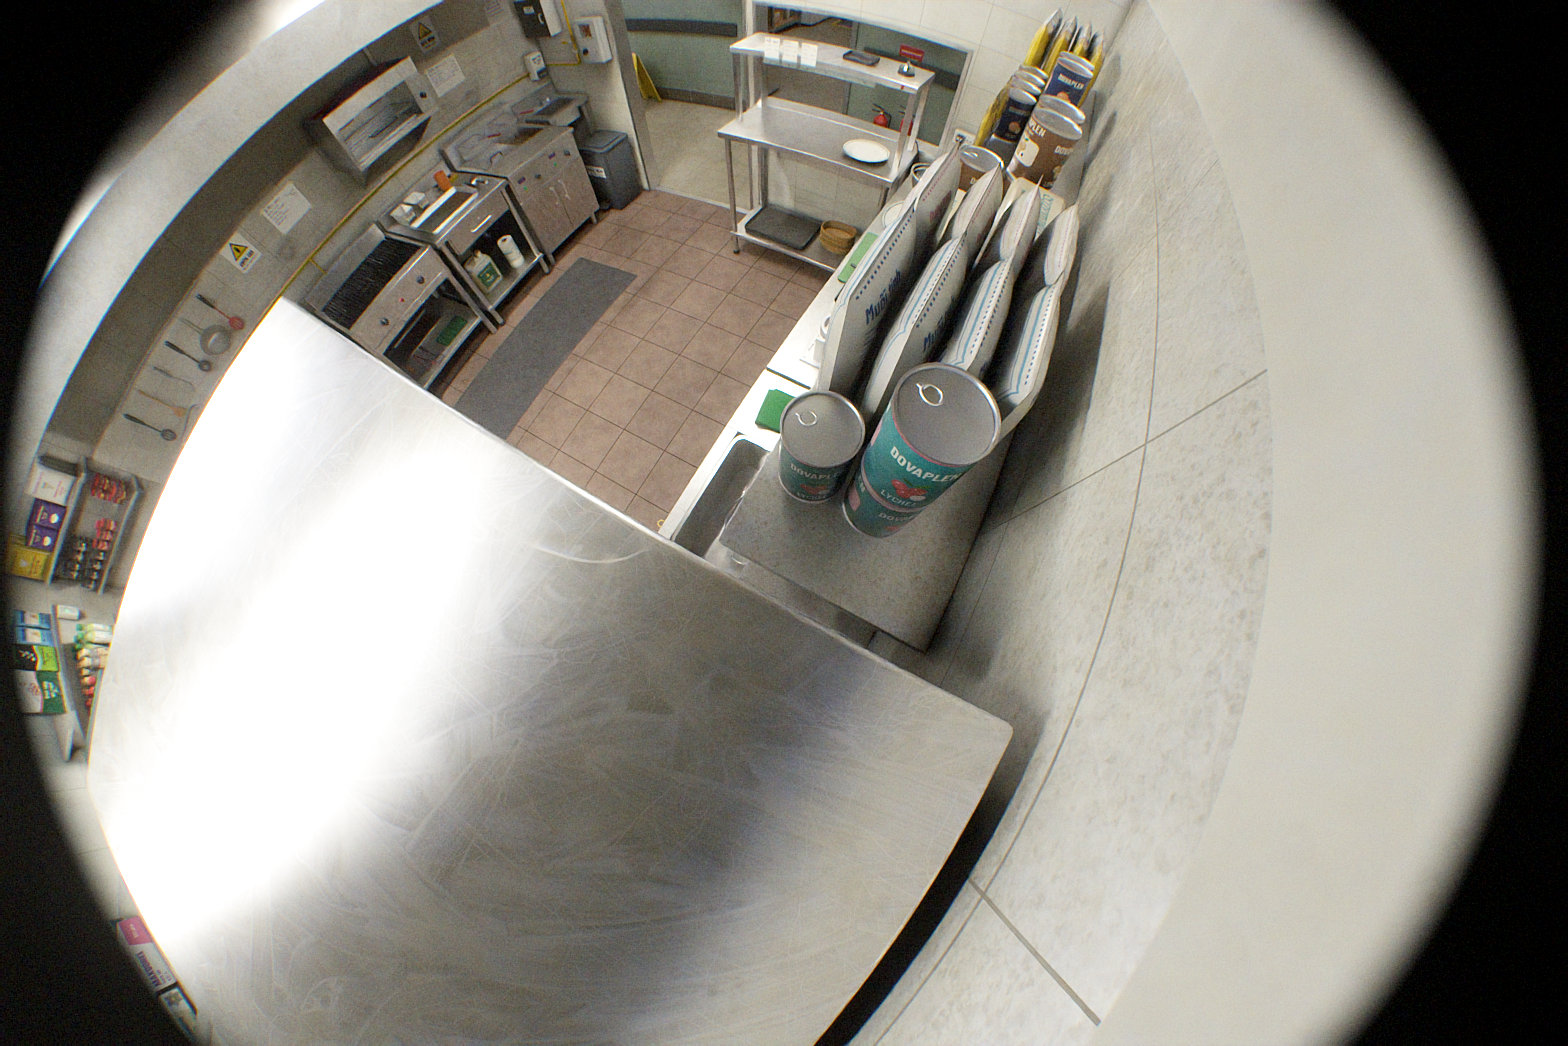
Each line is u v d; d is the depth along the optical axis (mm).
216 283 1093
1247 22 141
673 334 2585
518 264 2513
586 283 2705
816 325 1569
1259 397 140
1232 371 165
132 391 870
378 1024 132
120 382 793
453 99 1678
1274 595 106
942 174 374
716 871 177
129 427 906
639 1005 155
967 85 1380
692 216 2882
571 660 202
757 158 2335
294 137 1049
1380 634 60
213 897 137
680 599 210
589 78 2063
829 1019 154
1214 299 192
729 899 173
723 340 2572
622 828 182
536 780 186
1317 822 57
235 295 1222
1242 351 159
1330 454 94
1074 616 240
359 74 1111
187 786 160
